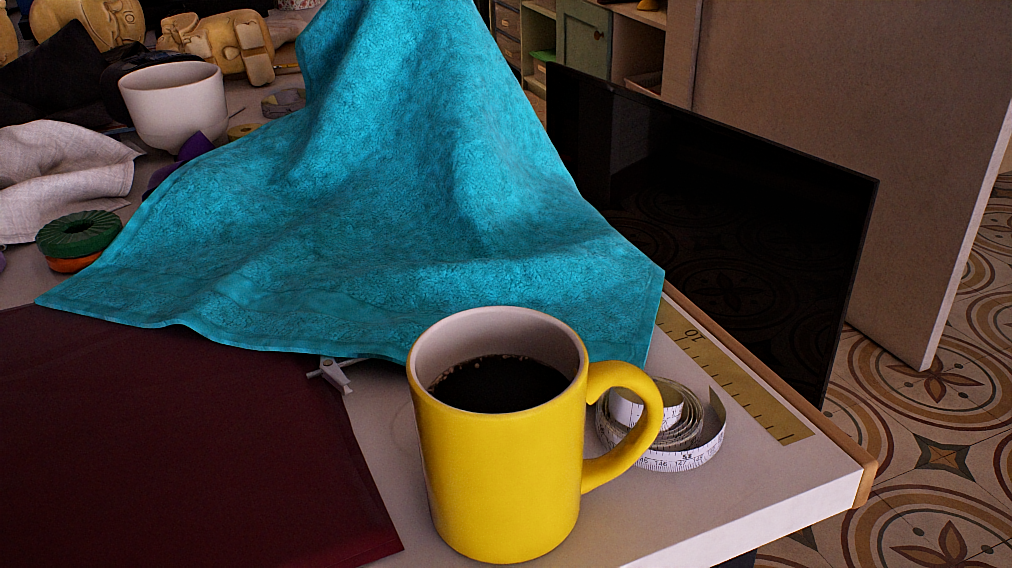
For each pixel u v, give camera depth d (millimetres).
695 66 2284
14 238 627
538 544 341
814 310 1491
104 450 418
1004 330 1911
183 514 376
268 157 689
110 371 478
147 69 791
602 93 1825
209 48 938
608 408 412
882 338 1850
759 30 1989
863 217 1326
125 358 489
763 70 2011
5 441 427
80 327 522
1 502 388
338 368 453
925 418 1656
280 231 627
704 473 390
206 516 374
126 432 429
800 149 1955
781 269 1529
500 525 329
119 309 531
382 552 354
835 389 1749
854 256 1368
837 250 1399
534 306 517
